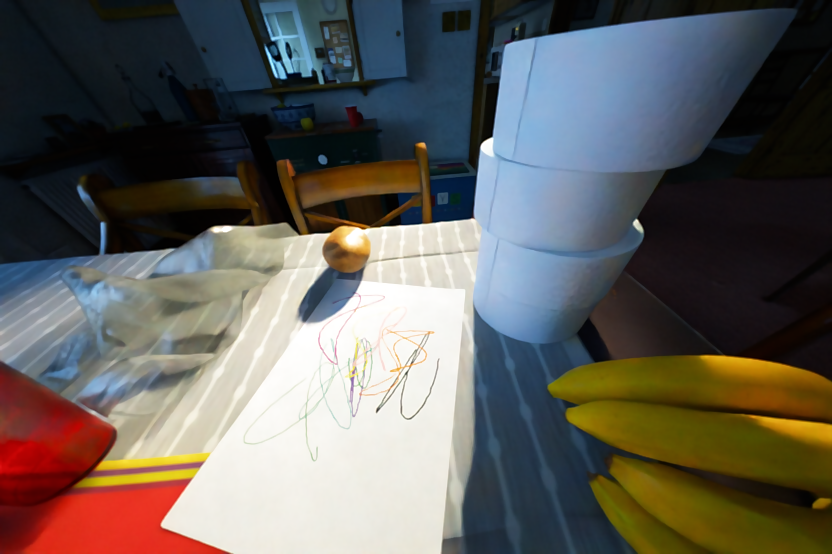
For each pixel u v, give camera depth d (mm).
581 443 199
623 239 200
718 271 1450
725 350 1069
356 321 315
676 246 1662
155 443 220
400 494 181
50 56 1461
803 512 117
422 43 1592
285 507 180
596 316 298
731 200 2108
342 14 4205
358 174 677
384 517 172
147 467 206
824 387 140
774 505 120
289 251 455
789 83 3651
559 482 182
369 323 311
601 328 284
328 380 255
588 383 183
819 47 3387
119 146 1490
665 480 135
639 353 257
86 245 1536
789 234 1682
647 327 281
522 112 152
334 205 1800
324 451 205
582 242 184
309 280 388
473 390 238
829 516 115
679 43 105
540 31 2552
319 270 406
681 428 135
